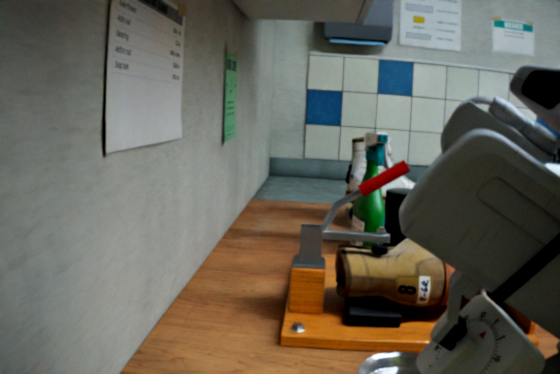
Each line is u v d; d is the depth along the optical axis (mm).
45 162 376
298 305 714
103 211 501
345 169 2163
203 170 950
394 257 707
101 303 502
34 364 359
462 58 2040
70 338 428
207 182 992
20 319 342
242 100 1352
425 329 666
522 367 242
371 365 560
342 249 742
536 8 1952
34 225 364
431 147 2118
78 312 447
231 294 823
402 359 571
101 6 444
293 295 712
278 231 1248
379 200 1031
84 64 427
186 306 762
